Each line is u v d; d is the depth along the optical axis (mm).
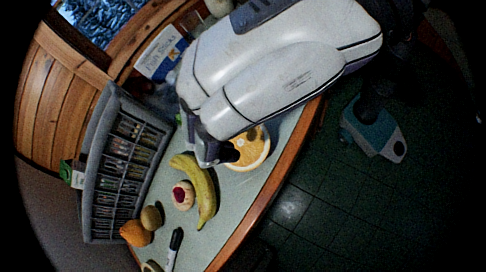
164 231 232
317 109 223
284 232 879
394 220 548
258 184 204
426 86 633
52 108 151
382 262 434
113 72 343
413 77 745
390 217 578
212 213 196
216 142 65
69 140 252
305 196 925
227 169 230
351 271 537
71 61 168
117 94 170
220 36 53
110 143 183
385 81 407
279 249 839
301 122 212
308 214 869
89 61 238
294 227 869
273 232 907
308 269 689
